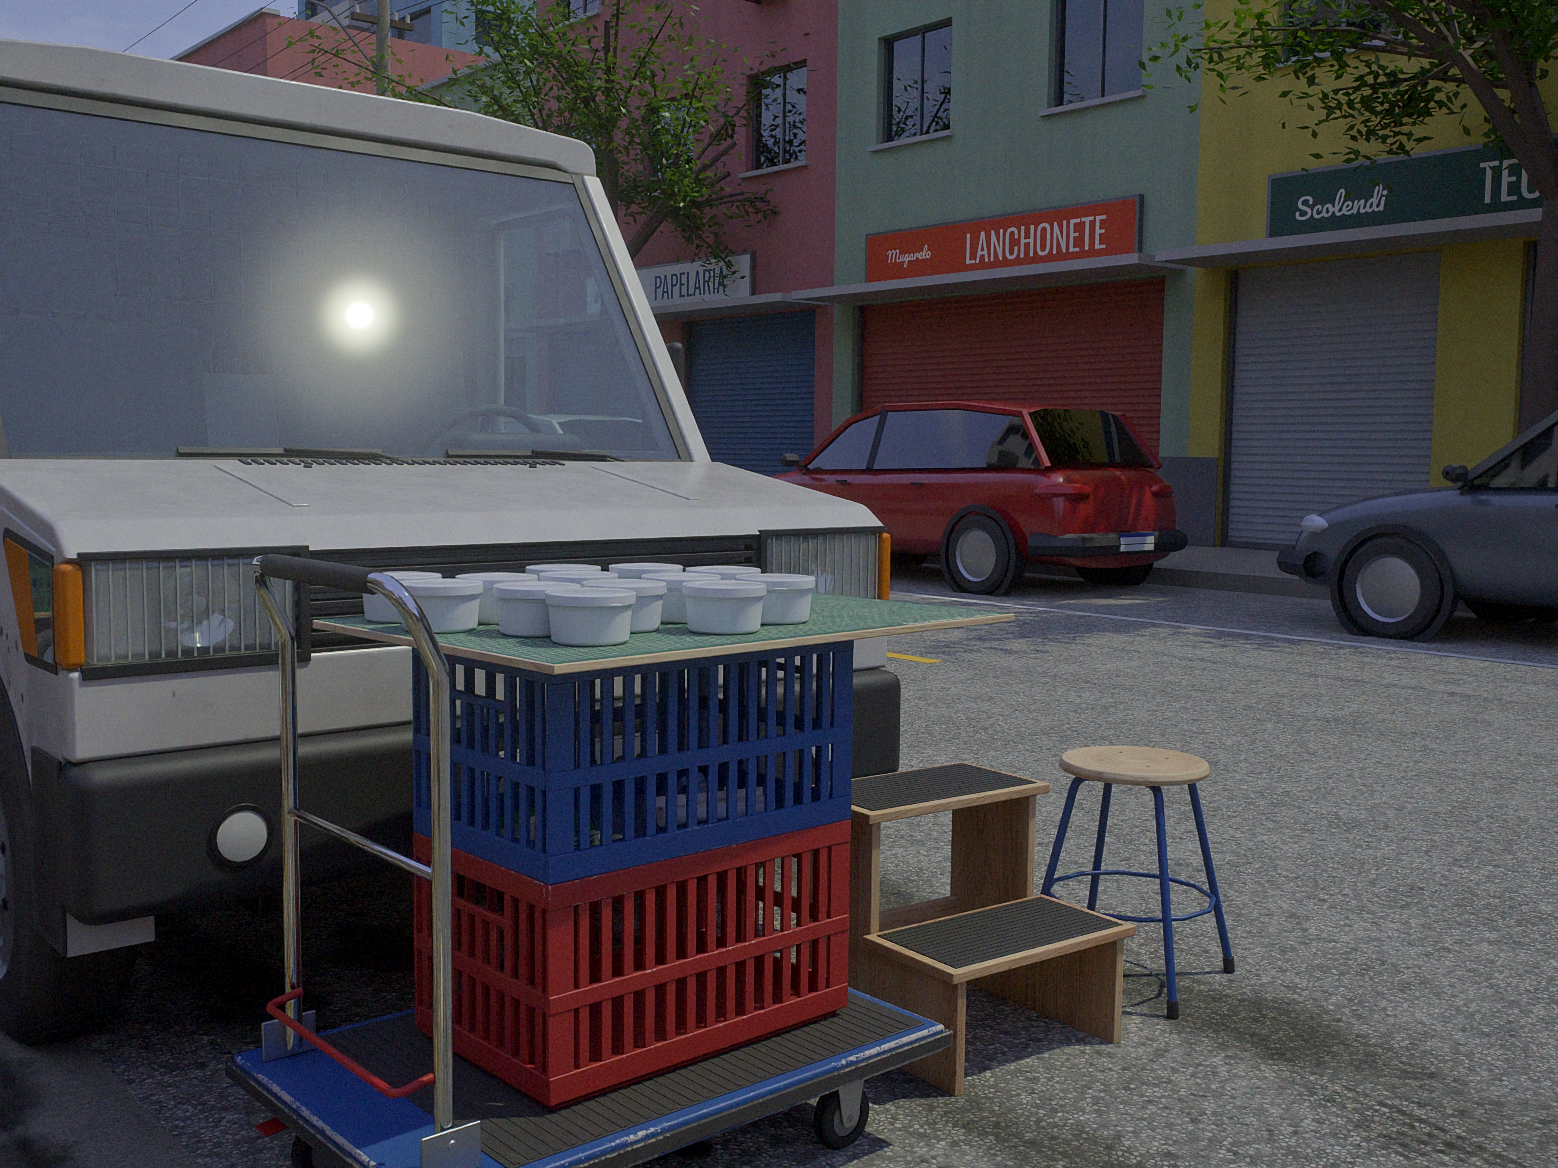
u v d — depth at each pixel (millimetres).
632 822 2038
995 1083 2552
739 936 2523
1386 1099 2506
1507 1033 2799
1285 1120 2422
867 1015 2345
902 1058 2246
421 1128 1946
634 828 2234
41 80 3116
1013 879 2914
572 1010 1993
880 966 2639
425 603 2049
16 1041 2683
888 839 4146
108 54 3195
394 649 2497
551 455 3400
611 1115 1986
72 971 2486
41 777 2275
